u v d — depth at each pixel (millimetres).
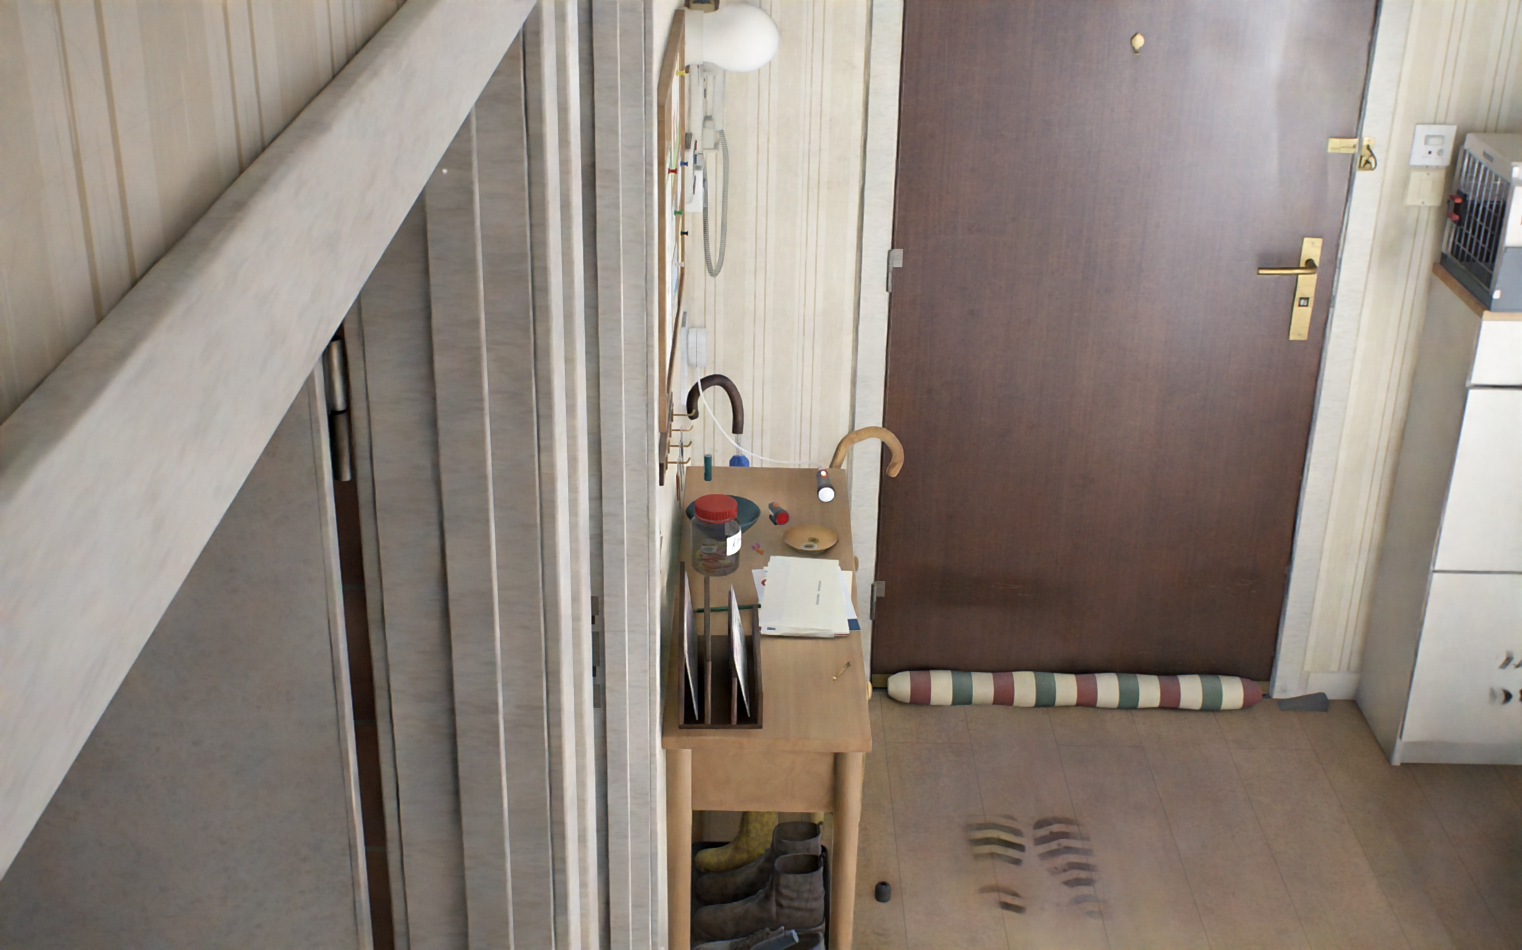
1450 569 3730
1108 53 3591
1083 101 3631
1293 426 3924
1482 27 3569
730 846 3563
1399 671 3916
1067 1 3550
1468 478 3644
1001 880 3564
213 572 1045
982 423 3922
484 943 1225
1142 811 3782
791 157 3679
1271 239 3750
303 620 1067
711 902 3447
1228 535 4033
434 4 654
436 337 1044
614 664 2363
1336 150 3663
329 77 543
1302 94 3625
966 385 3886
